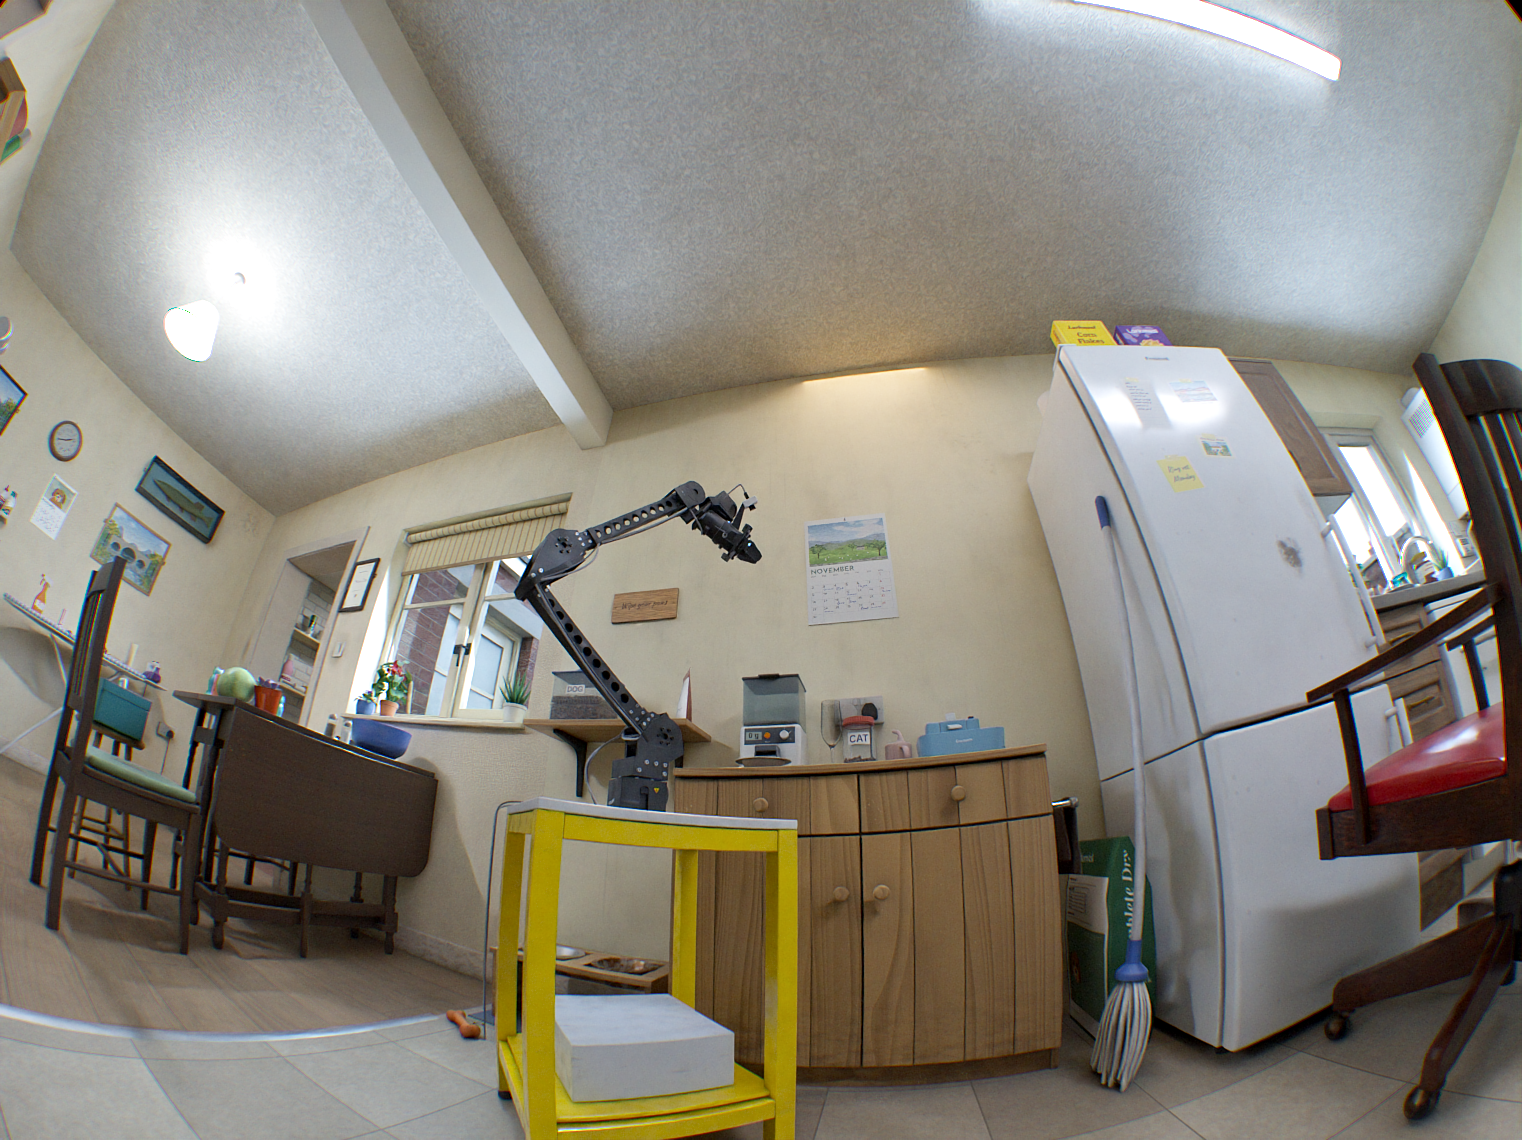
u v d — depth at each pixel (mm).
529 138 1322
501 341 2120
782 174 1514
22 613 1013
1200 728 778
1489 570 200
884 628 1694
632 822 676
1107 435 1098
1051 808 973
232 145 926
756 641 1776
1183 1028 604
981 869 953
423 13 805
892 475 1977
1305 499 864
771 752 1349
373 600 2363
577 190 1532
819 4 956
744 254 1812
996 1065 742
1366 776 439
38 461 1100
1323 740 634
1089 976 862
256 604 2740
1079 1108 510
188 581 2379
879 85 1194
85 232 774
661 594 1937
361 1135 344
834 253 1797
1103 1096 521
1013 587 1652
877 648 1668
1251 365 1471
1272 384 1408
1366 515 1437
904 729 1524
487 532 2478
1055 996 771
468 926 1471
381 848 1397
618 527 2162
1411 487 1341
